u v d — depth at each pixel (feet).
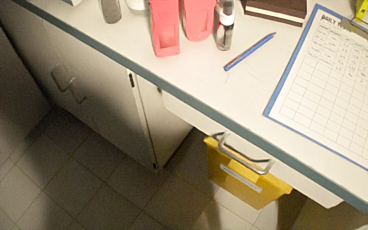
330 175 1.525
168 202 4.346
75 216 4.255
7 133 4.268
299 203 4.273
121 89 2.598
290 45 1.927
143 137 3.262
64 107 4.722
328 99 1.721
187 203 4.334
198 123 2.186
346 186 1.491
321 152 1.587
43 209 4.295
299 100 1.721
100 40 1.972
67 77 3.349
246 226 4.156
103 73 2.575
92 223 4.209
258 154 1.986
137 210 4.298
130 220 4.231
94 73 2.711
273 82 1.797
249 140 1.735
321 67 1.828
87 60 2.577
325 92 1.744
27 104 4.373
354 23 2.019
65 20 2.073
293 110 1.692
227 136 2.002
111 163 4.630
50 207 4.311
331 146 1.585
